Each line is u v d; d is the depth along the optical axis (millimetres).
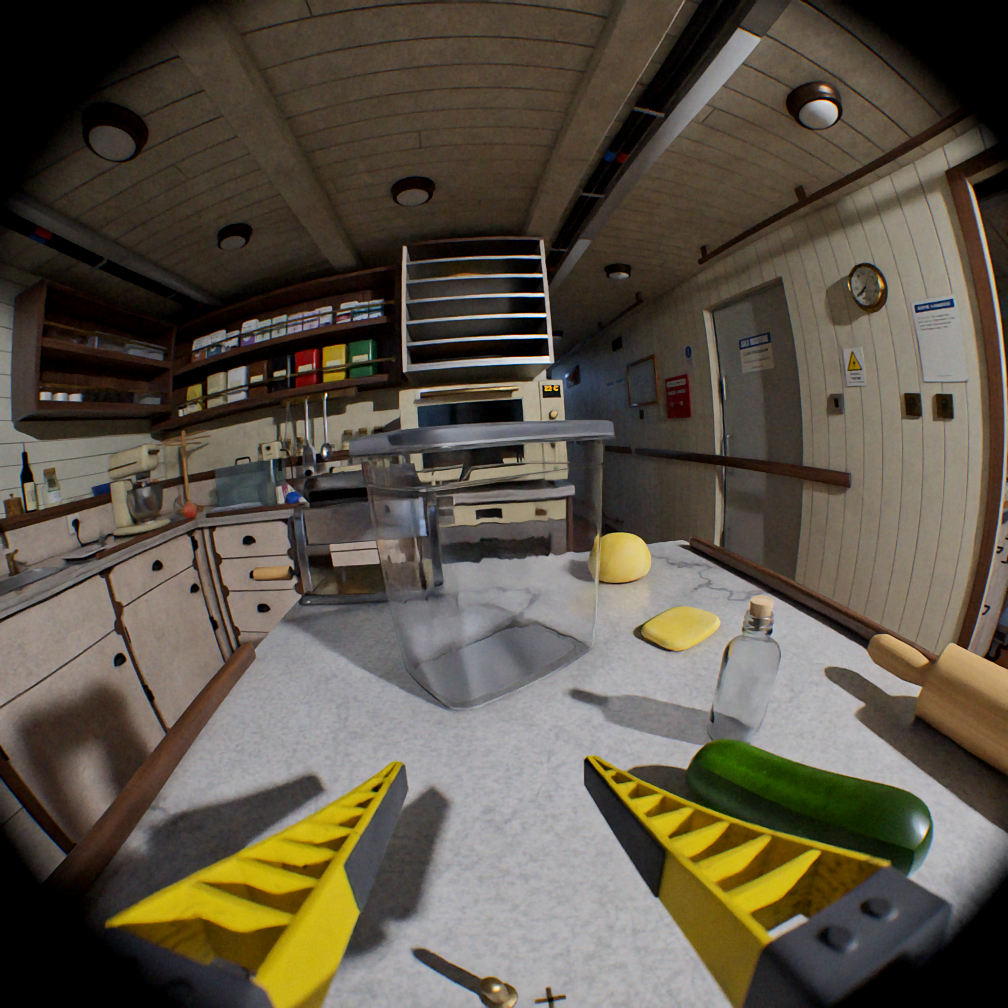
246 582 1485
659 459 3165
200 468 1936
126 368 1226
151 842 91
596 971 73
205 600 1434
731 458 2167
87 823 345
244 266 1393
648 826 72
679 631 361
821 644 297
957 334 562
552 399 1552
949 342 605
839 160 603
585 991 64
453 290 1729
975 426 578
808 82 360
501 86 609
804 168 735
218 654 1427
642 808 88
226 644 1521
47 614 455
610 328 3759
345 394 1804
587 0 292
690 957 70
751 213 1215
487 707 290
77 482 1016
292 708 271
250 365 1719
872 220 723
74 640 542
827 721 196
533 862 145
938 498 785
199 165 554
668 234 1622
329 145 745
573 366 5273
